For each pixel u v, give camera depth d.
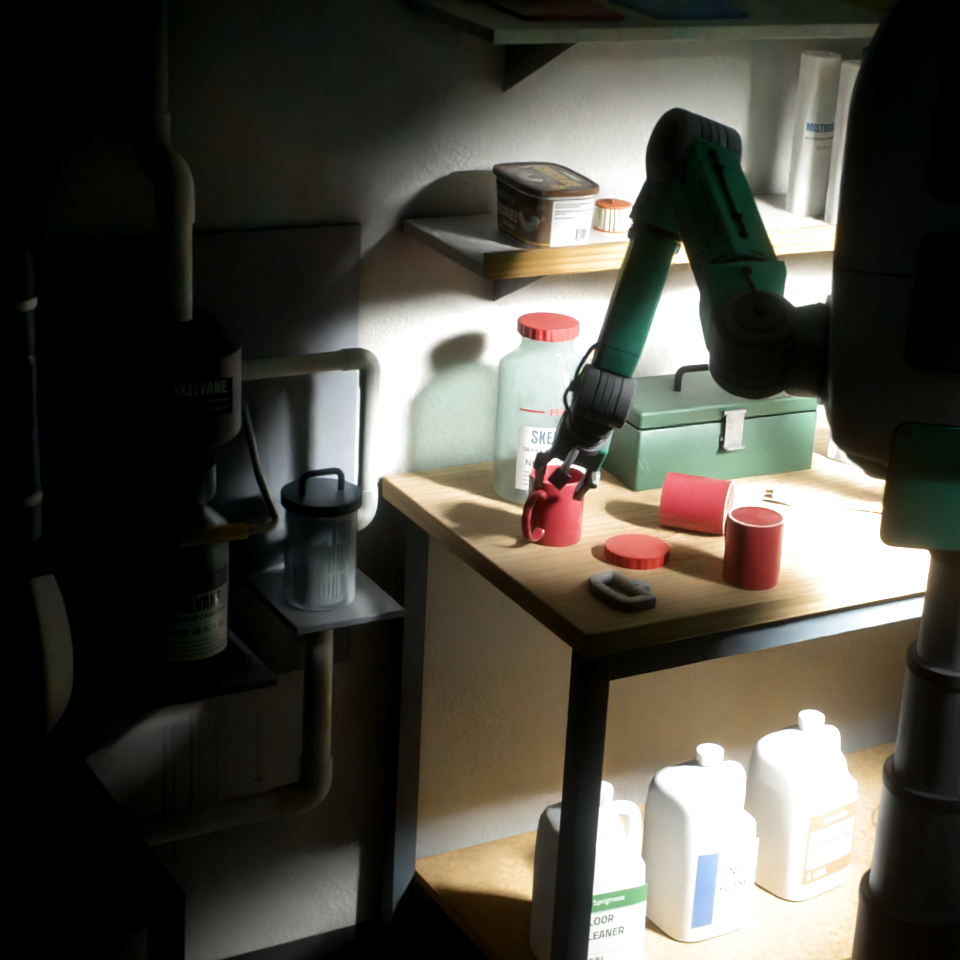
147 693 2.964
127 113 2.878
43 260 2.887
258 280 3.059
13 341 2.472
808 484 3.435
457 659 3.513
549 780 3.718
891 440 2.469
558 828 3.232
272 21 2.944
